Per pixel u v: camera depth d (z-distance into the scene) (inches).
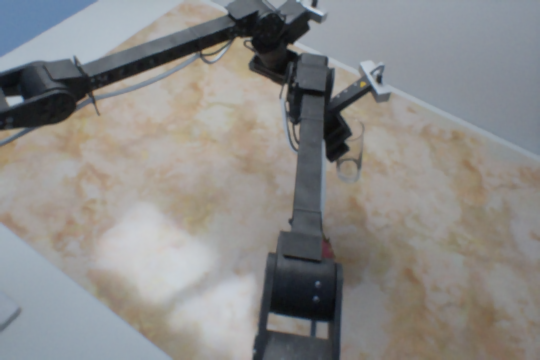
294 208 24.97
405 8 55.55
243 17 35.86
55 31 64.50
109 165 50.77
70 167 50.21
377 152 54.86
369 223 48.58
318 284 21.18
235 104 58.11
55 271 42.80
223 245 45.71
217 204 48.65
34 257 43.50
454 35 54.12
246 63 63.21
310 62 37.39
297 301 21.16
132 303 41.44
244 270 44.22
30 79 29.65
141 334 39.82
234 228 47.00
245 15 35.86
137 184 49.48
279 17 37.20
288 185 50.88
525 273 46.26
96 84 31.74
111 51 62.68
